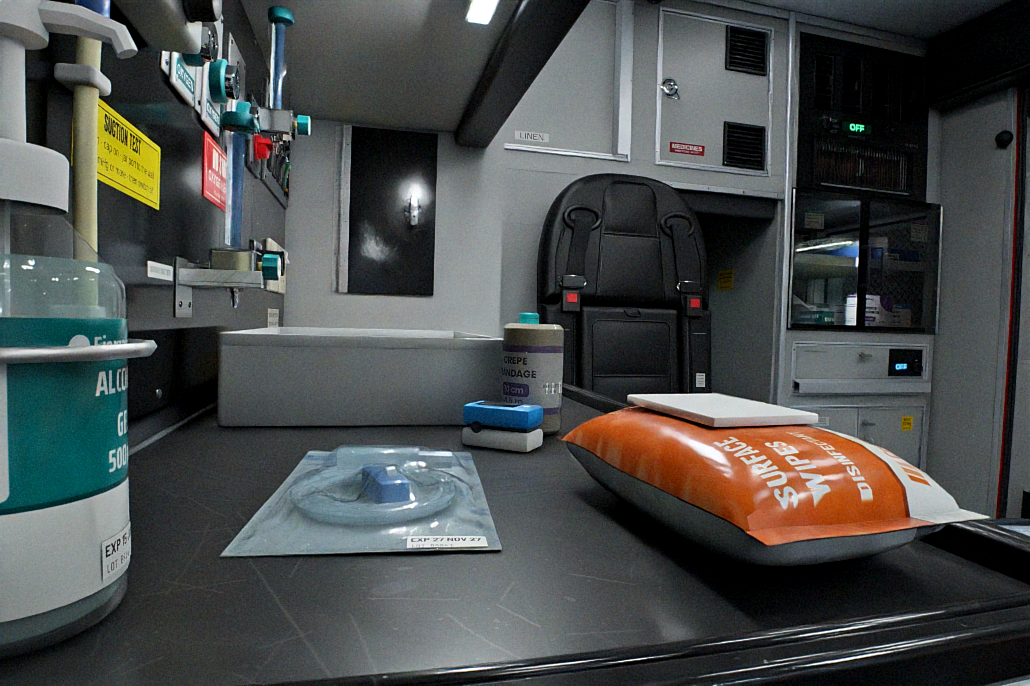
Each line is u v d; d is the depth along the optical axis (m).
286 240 1.197
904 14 1.873
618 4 1.749
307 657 0.178
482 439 0.485
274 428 0.539
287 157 1.154
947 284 2.053
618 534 0.294
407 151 1.235
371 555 0.258
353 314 1.235
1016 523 0.917
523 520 0.311
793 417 0.289
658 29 1.793
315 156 1.203
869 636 0.169
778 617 0.211
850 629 0.175
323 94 1.063
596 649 0.188
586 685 0.144
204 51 0.505
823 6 1.859
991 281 1.896
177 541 0.264
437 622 0.202
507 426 0.477
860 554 0.243
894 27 1.960
